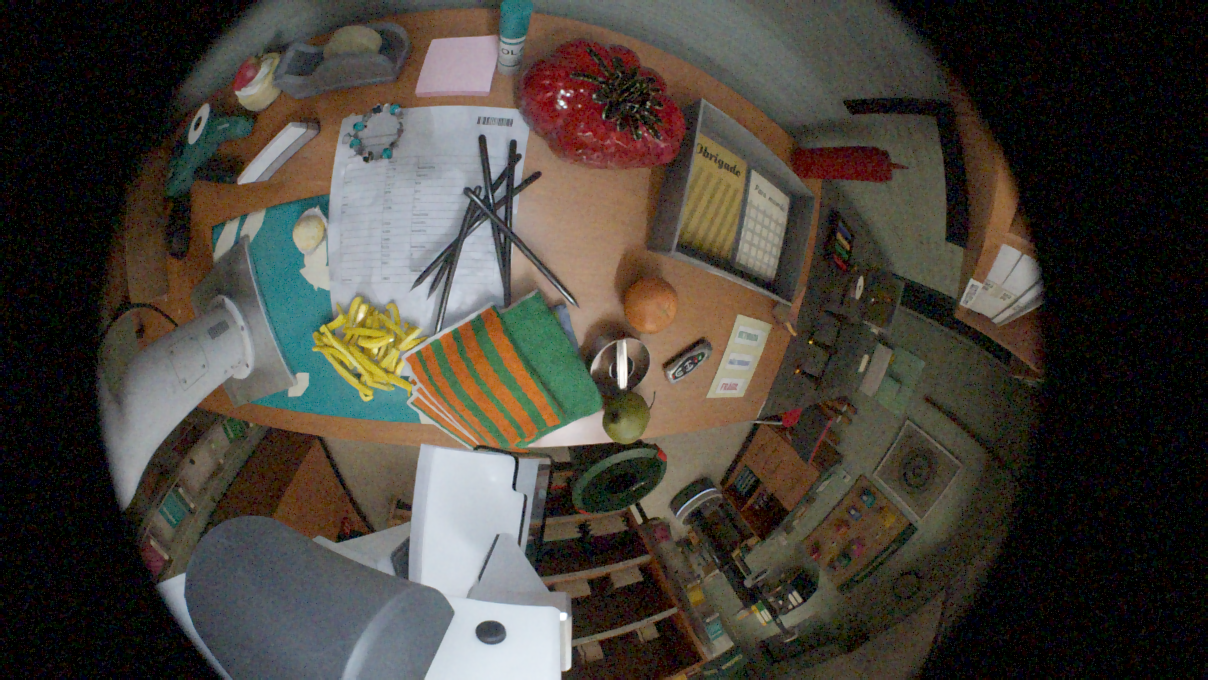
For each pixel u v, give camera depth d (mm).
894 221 270
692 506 2056
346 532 1234
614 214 259
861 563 862
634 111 157
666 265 298
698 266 286
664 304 260
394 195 195
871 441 1200
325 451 1176
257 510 491
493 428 287
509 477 108
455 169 202
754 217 285
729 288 335
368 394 255
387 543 70
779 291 338
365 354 244
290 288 190
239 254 134
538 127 183
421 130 173
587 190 242
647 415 322
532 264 262
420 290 242
